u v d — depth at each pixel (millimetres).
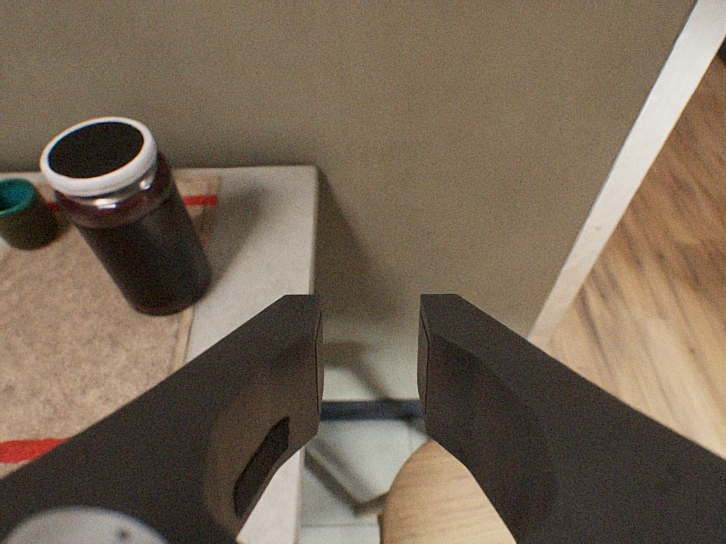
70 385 368
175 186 346
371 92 468
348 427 1106
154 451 65
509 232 629
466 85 464
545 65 449
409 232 626
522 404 75
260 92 466
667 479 60
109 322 402
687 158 1652
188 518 55
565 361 1197
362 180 555
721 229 1453
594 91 471
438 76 456
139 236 329
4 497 58
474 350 91
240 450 81
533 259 673
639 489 58
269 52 435
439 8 408
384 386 990
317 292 727
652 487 59
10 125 491
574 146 522
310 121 493
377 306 759
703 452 64
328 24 417
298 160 531
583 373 1177
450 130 504
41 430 347
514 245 649
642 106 485
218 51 434
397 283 713
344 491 1022
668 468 62
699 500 57
